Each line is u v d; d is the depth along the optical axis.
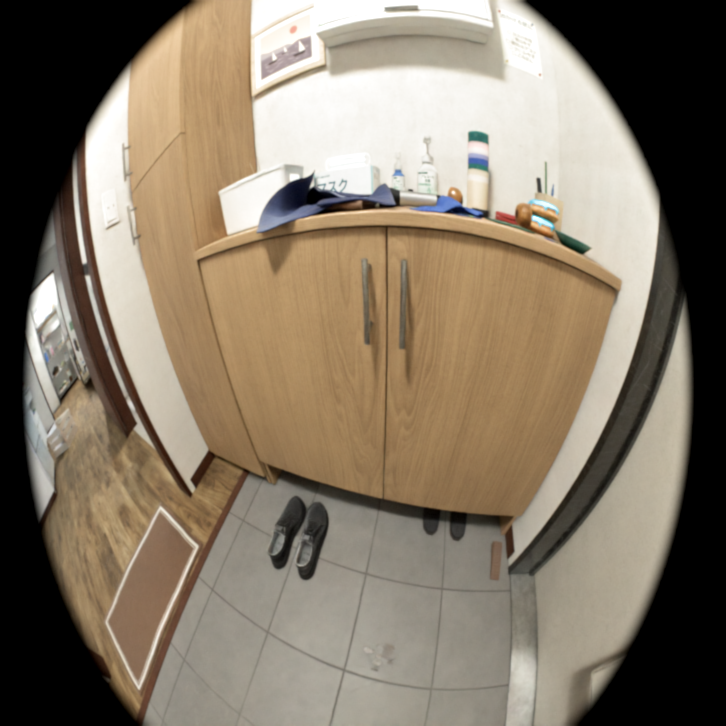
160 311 0.671
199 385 0.801
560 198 0.422
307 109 0.537
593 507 0.362
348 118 0.536
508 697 0.334
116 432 1.259
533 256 0.309
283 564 0.754
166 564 0.673
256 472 0.980
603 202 0.231
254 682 0.450
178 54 0.180
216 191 0.521
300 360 0.582
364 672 0.505
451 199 0.389
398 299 0.438
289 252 0.448
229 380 0.724
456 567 0.713
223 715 0.332
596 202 0.258
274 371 0.628
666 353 0.128
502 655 0.448
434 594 0.660
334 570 0.755
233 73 0.390
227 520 0.880
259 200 0.494
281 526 0.792
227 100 0.424
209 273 0.526
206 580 0.677
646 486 0.174
